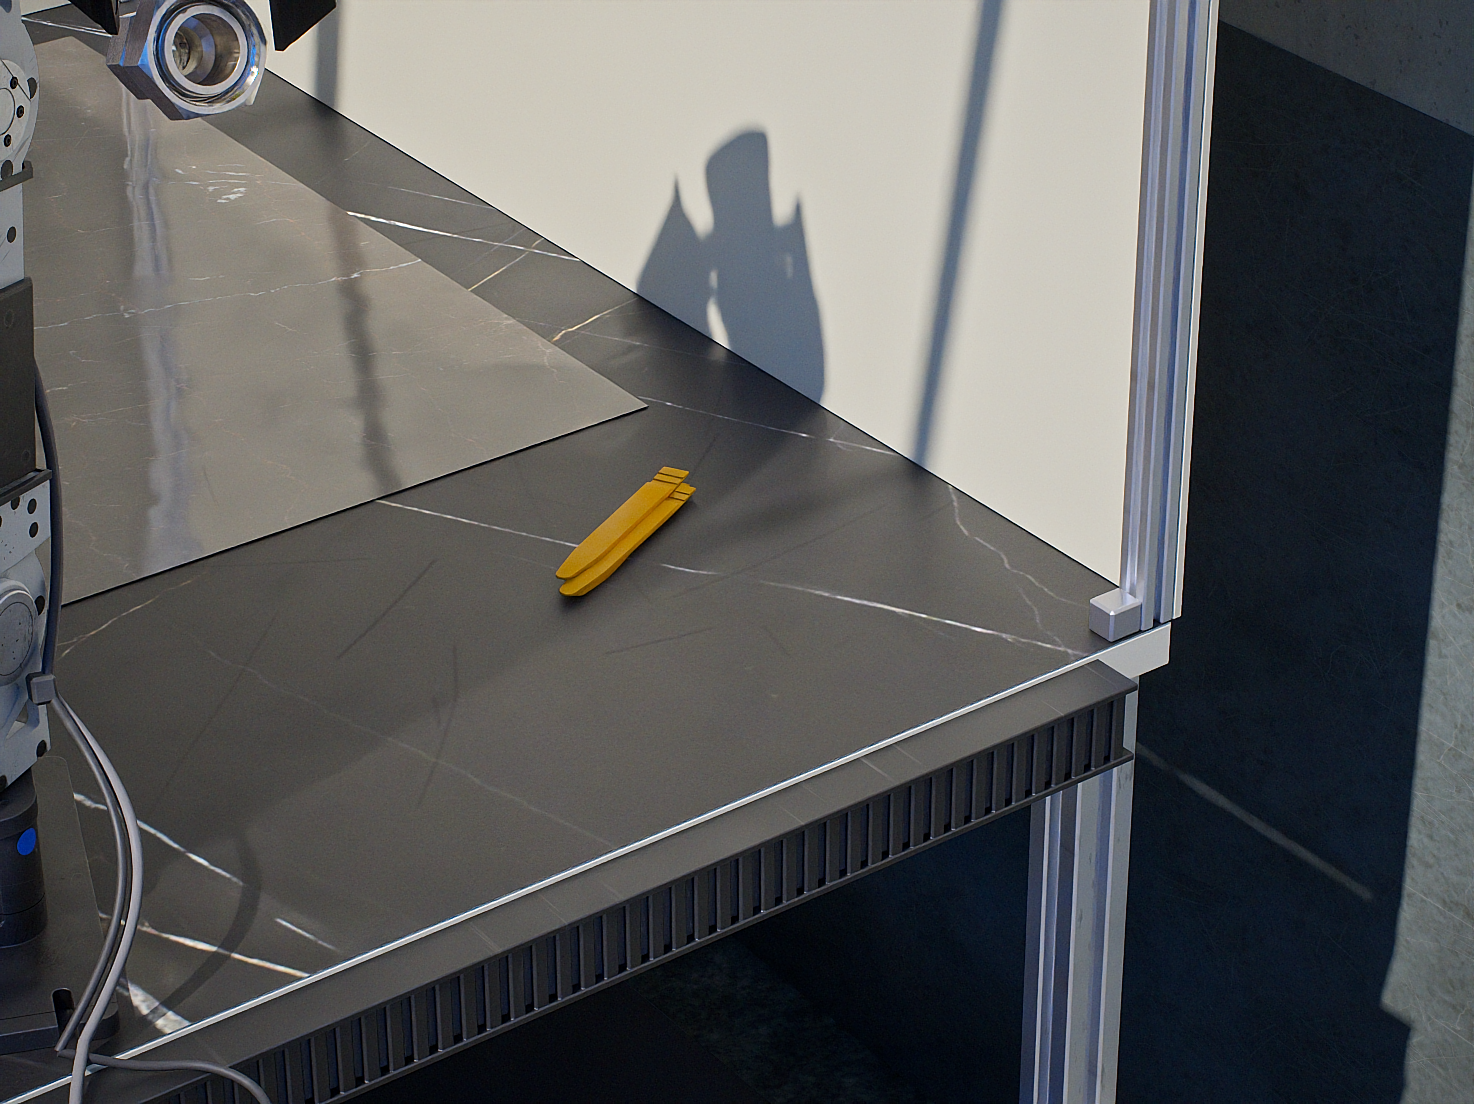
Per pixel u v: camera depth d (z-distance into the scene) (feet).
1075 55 5.945
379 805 5.715
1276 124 6.864
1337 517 7.045
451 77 7.574
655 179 7.064
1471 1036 7.163
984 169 6.227
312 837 5.641
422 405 6.840
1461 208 6.525
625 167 7.138
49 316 7.164
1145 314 5.901
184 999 5.292
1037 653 6.089
